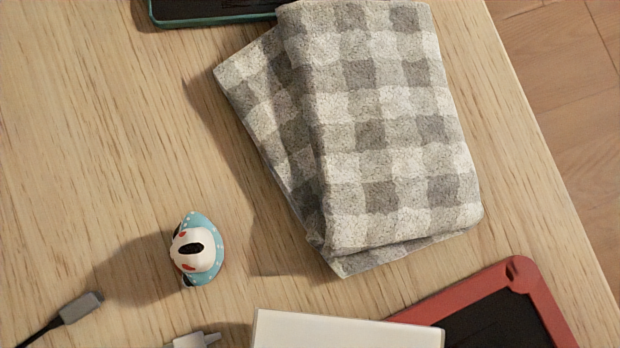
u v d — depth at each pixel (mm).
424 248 420
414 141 399
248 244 412
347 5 413
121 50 430
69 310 390
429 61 422
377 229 383
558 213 431
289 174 405
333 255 386
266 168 422
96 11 434
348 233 380
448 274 418
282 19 411
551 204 432
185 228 377
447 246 421
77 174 413
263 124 410
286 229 416
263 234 414
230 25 439
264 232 415
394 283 415
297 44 406
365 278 414
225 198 417
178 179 417
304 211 399
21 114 418
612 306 422
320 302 409
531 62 1249
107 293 401
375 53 409
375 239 384
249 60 419
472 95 442
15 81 421
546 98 1237
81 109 421
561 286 422
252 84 416
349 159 395
